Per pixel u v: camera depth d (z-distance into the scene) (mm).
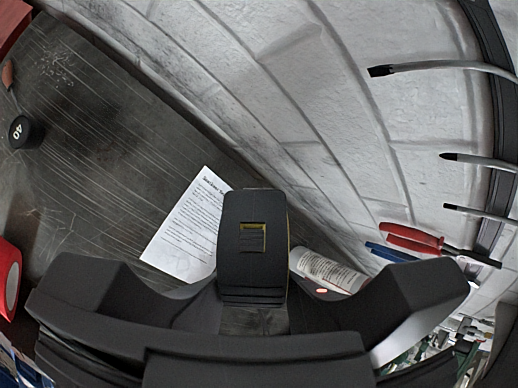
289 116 215
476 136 91
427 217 215
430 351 1056
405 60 91
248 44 150
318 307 68
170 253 324
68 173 223
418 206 210
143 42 208
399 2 60
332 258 580
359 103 146
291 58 143
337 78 137
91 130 232
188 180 323
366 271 804
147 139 278
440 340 1404
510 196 80
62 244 228
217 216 360
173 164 305
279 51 142
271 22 119
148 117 272
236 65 182
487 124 76
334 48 115
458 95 82
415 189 190
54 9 140
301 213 558
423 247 245
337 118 176
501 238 129
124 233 280
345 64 122
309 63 138
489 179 105
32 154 186
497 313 192
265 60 158
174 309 56
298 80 161
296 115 207
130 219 283
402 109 124
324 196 361
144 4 140
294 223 466
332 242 667
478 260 162
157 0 132
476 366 2081
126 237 283
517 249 105
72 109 210
